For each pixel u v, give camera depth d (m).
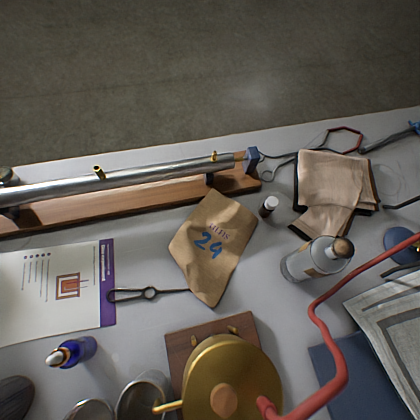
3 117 1.454
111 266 0.461
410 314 0.464
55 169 0.522
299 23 1.995
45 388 0.391
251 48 1.842
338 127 0.621
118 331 0.426
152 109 1.568
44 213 0.471
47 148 1.408
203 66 1.736
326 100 1.721
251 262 0.487
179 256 0.450
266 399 0.255
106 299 0.441
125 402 0.345
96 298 0.440
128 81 1.631
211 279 0.453
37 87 1.552
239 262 0.485
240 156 0.554
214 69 1.735
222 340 0.291
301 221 0.520
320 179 0.538
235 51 1.816
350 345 0.436
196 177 0.526
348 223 0.530
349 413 0.401
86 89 1.579
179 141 1.502
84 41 1.725
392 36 2.018
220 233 0.479
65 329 0.419
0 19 1.702
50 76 1.591
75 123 1.482
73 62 1.649
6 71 1.571
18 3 1.768
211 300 0.446
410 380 0.421
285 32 1.941
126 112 1.542
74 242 0.472
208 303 0.444
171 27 1.850
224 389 0.245
